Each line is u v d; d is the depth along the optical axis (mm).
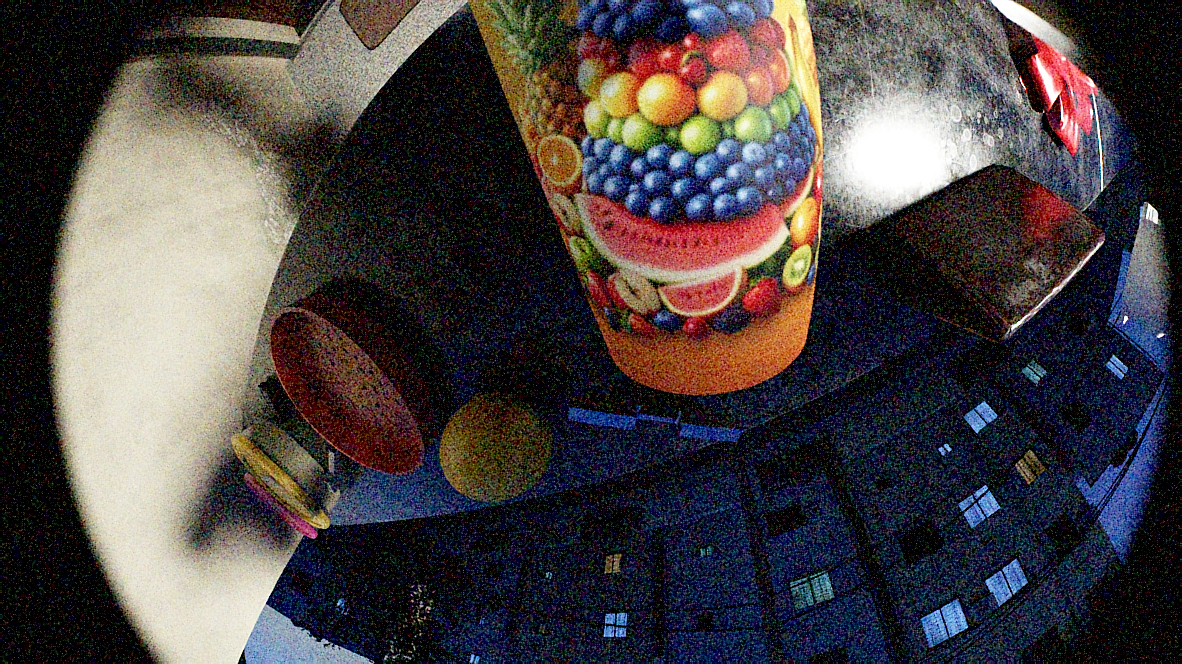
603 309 76
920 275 112
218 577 186
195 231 342
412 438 197
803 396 153
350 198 115
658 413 137
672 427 169
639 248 56
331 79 692
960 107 66
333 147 841
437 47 82
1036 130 51
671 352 70
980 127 67
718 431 128
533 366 155
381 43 648
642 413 136
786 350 70
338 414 198
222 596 170
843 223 107
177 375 266
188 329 311
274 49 472
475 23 78
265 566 294
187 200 310
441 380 166
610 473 194
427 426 169
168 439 208
